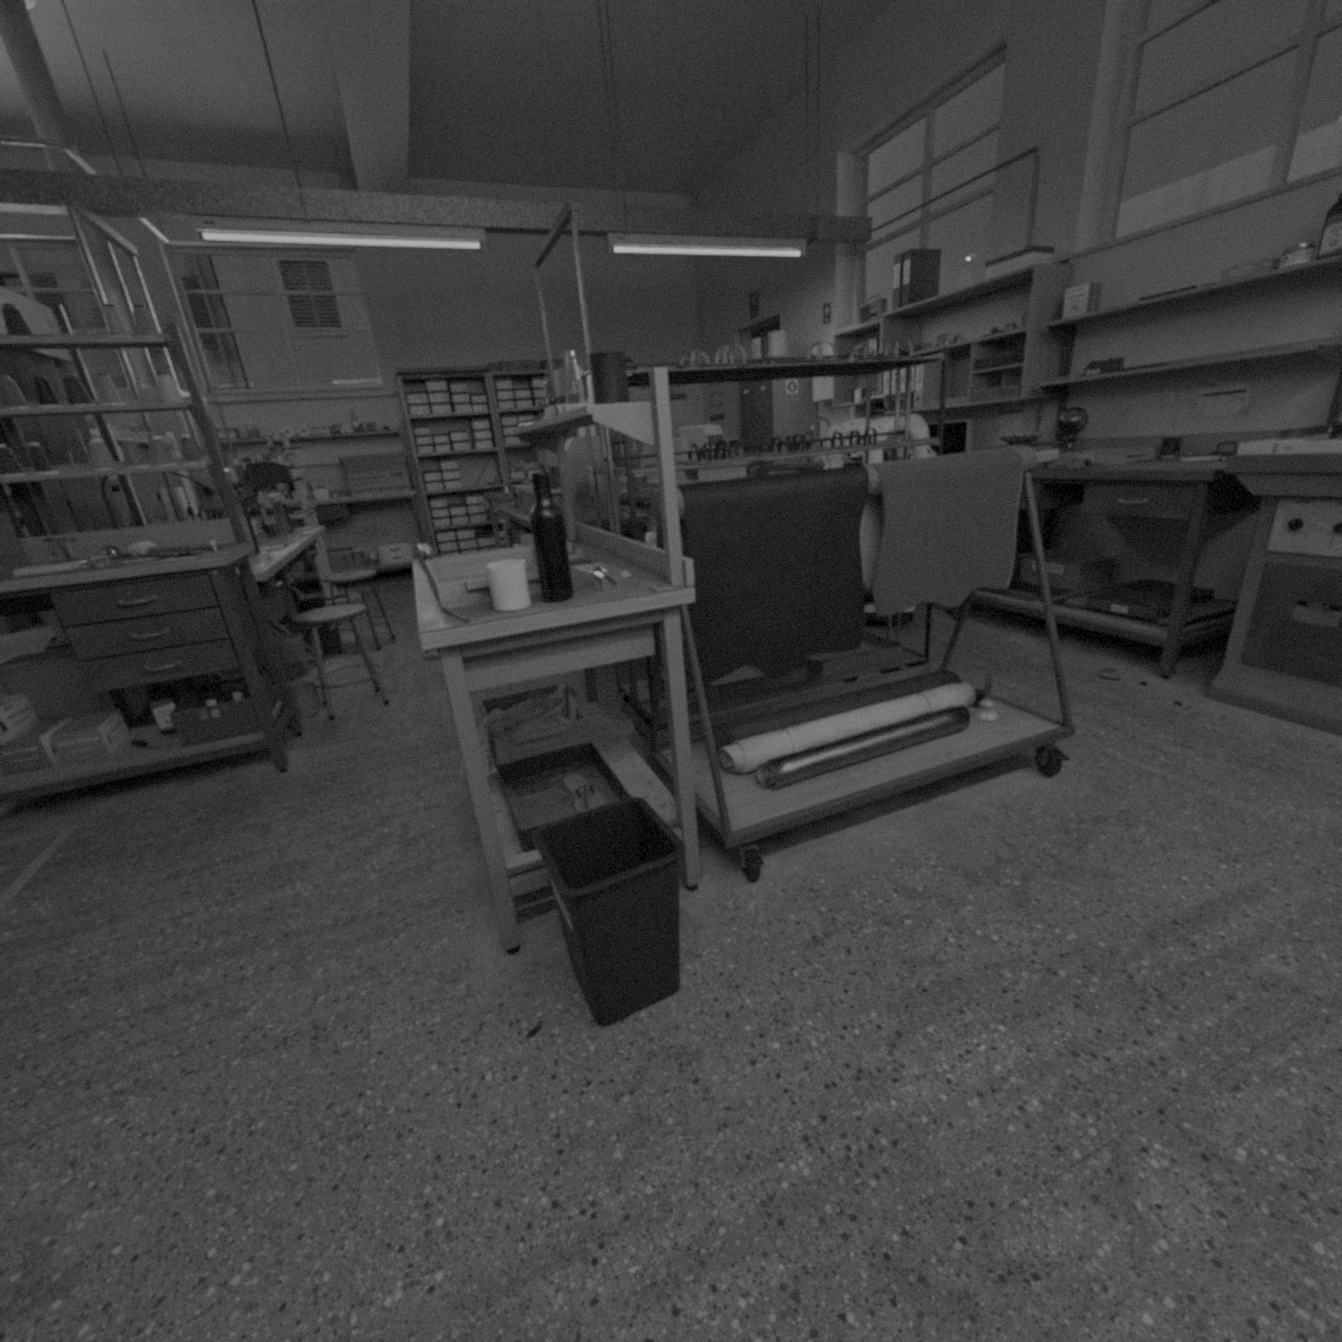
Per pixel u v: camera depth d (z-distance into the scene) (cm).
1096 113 332.5
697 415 805.9
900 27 428.1
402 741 280.9
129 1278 99.6
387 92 413.5
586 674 243.9
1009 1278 90.6
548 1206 103.5
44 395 227.0
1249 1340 83.3
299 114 503.5
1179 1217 95.9
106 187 324.7
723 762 197.2
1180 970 136.4
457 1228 101.7
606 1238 98.7
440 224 381.0
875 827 192.6
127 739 261.5
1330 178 258.0
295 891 186.3
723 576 171.2
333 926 170.7
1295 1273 89.2
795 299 588.6
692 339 776.1
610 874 148.9
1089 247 355.5
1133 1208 97.3
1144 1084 114.4
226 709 256.7
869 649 274.6
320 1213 105.5
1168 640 272.8
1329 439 209.3
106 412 237.9
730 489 165.5
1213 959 138.5
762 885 171.9
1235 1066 116.4
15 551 233.0
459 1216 103.2
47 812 245.6
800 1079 119.9
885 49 442.5
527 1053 129.7
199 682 286.8
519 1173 108.5
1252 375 291.8
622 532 342.6
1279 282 277.6
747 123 575.3
